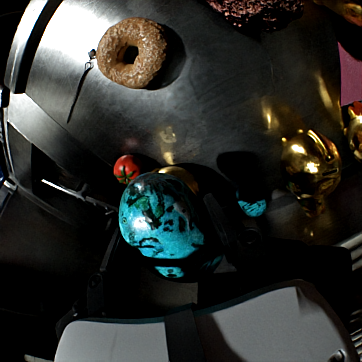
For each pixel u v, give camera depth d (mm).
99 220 734
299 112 149
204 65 126
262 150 215
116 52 96
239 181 282
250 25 66
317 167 118
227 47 105
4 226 267
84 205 686
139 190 78
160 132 203
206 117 180
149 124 193
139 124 193
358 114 83
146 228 70
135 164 217
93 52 99
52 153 235
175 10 74
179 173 205
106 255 68
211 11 73
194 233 75
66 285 417
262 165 241
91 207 716
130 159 216
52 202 527
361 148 93
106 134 206
